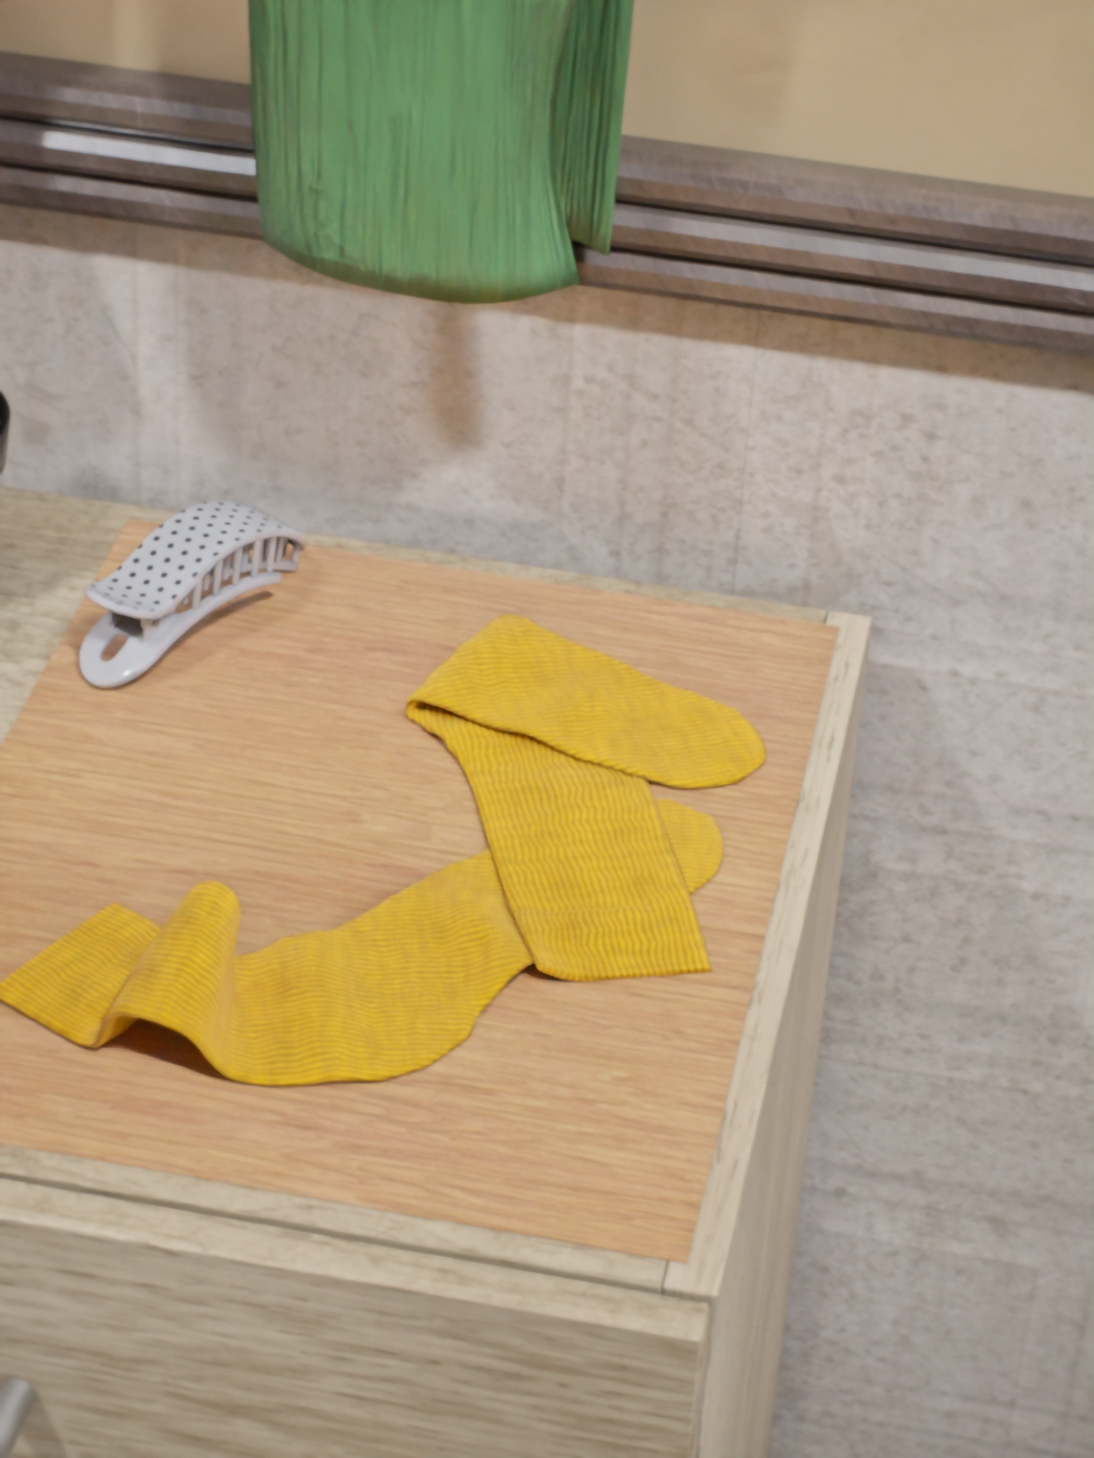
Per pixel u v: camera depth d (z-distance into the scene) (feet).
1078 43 4.384
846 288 4.562
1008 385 4.666
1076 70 4.404
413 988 4.113
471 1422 3.840
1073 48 4.389
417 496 4.940
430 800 4.421
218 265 4.796
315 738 4.514
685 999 4.136
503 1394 3.806
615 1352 3.739
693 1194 3.872
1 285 4.880
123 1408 3.934
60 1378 3.926
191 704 4.561
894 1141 5.421
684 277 4.590
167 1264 3.795
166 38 4.622
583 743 4.499
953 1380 5.673
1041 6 4.367
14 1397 3.918
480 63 4.197
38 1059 3.996
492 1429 3.839
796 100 4.499
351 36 4.216
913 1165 5.440
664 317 4.708
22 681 4.587
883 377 4.695
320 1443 3.904
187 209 4.676
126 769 4.442
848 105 4.489
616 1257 3.791
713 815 4.425
